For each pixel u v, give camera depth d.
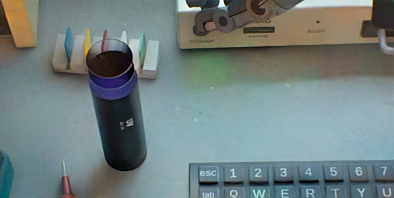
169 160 0.791
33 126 0.811
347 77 0.834
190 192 0.769
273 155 0.792
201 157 0.792
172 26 0.869
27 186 0.779
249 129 0.806
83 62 0.831
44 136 0.806
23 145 0.801
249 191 0.765
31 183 0.781
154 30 0.866
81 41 0.842
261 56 0.848
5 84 0.836
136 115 0.721
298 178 0.772
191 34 0.825
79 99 0.826
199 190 0.766
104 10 0.880
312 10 0.800
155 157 0.793
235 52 0.851
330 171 0.773
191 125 0.809
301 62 0.844
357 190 0.763
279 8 0.600
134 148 0.757
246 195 0.766
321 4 0.799
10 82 0.837
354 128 0.805
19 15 0.814
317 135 0.802
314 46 0.854
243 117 0.813
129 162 0.773
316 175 0.771
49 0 0.888
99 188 0.777
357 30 0.827
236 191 0.764
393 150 0.793
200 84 0.833
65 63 0.833
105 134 0.737
